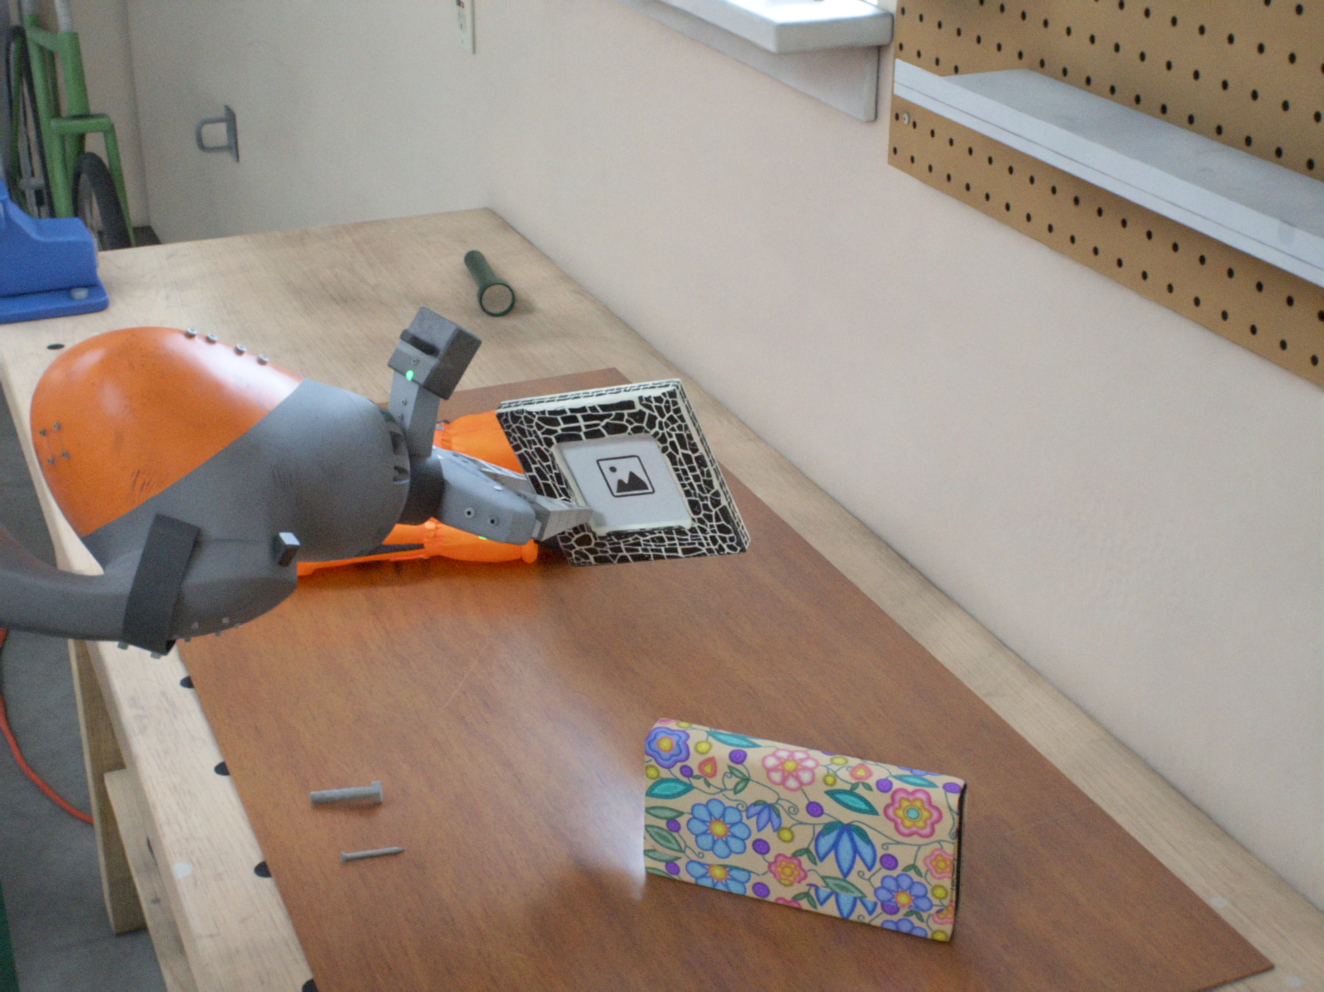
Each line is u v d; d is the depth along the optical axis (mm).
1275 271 1064
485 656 1411
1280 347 1071
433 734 1315
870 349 1564
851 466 1629
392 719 1332
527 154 2268
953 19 1324
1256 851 1204
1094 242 1216
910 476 1537
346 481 1083
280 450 1038
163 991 2413
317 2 3094
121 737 1360
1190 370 1186
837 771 1095
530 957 1103
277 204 3645
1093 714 1349
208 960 1104
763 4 1465
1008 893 1159
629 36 1923
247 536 1022
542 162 2224
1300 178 1024
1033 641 1407
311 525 1073
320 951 1107
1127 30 1150
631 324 2047
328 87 3120
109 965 2458
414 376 1139
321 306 2094
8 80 4473
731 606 1481
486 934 1122
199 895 1158
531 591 1501
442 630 1445
